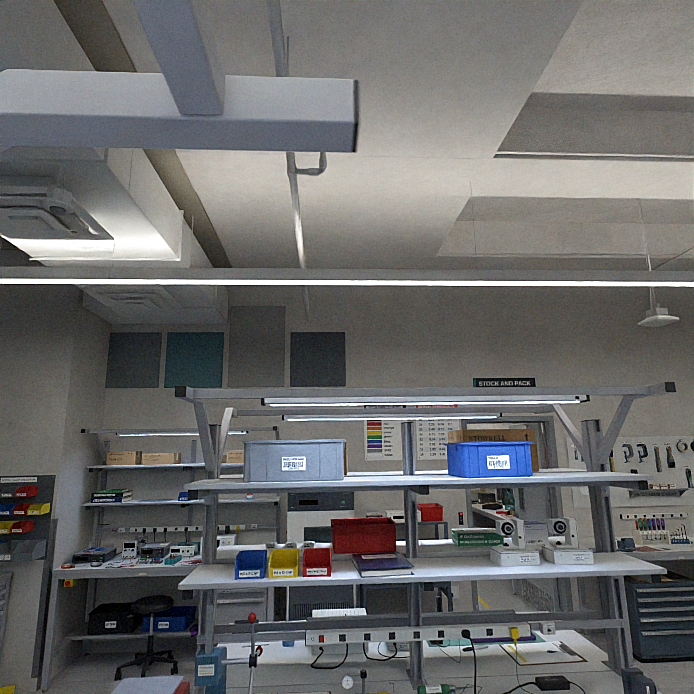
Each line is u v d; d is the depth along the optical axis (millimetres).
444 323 5404
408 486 2033
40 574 3970
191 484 1773
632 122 3259
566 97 3150
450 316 5426
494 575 1765
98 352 4871
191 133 359
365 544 2165
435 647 2307
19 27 1652
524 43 2274
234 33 2194
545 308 5512
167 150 3014
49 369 4324
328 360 5210
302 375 5160
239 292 5343
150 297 4005
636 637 4176
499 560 1889
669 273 3334
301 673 2061
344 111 352
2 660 3824
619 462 5164
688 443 5251
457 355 5334
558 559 1889
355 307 5384
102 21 2106
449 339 5368
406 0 2045
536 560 1885
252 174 3313
